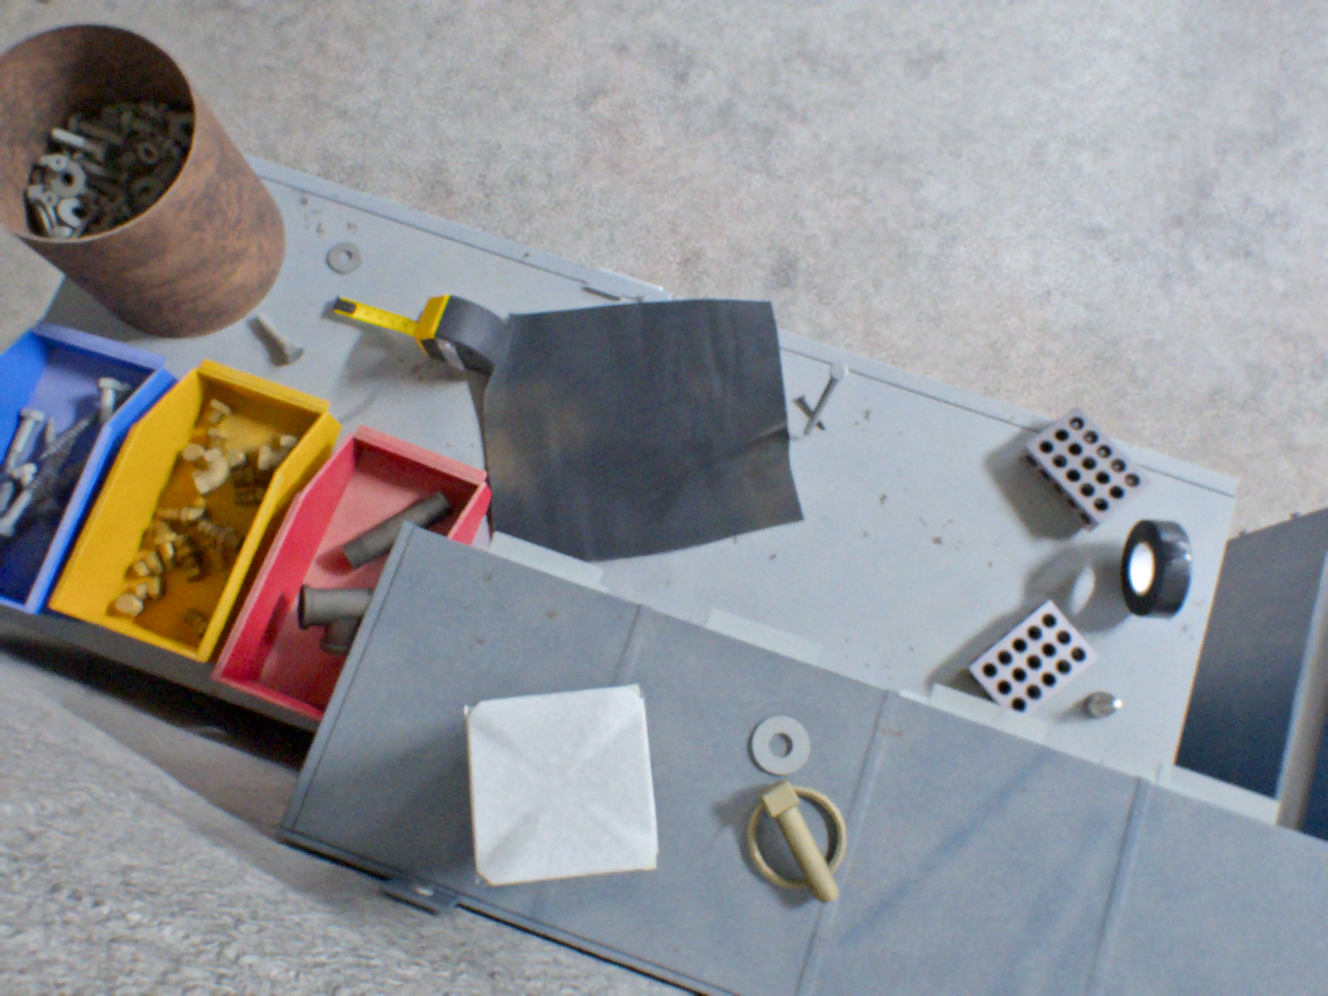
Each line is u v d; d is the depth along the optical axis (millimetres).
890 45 1913
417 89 1888
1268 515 1742
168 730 698
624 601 508
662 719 497
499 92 1888
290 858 465
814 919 479
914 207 1849
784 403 833
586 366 838
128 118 770
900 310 1810
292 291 851
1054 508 820
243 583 746
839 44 1913
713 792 490
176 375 836
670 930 478
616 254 1826
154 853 396
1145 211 1851
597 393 834
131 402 770
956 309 1811
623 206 1845
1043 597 806
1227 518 820
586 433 827
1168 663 797
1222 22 1929
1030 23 1925
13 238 1823
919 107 1889
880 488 822
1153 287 1822
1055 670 769
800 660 504
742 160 1865
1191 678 794
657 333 844
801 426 832
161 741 647
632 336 844
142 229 691
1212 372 1792
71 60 738
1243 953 478
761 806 485
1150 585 759
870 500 820
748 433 826
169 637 790
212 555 793
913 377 843
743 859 484
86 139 769
